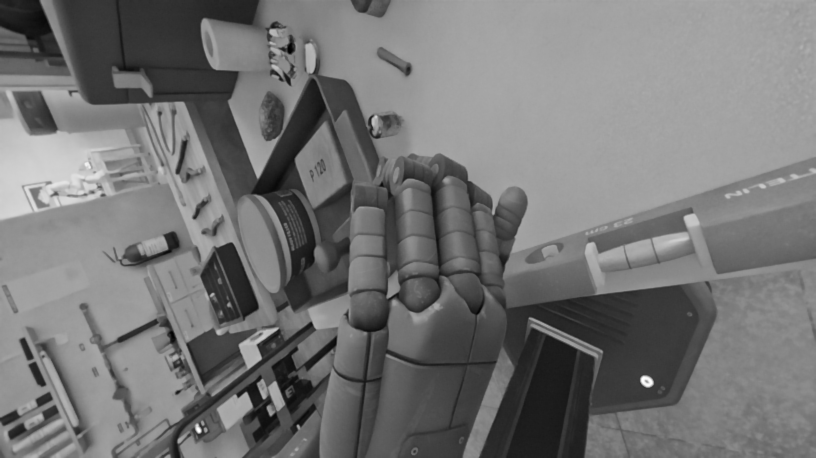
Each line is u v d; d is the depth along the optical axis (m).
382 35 0.250
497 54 0.192
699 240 0.126
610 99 0.160
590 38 0.158
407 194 0.110
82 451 2.060
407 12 0.227
